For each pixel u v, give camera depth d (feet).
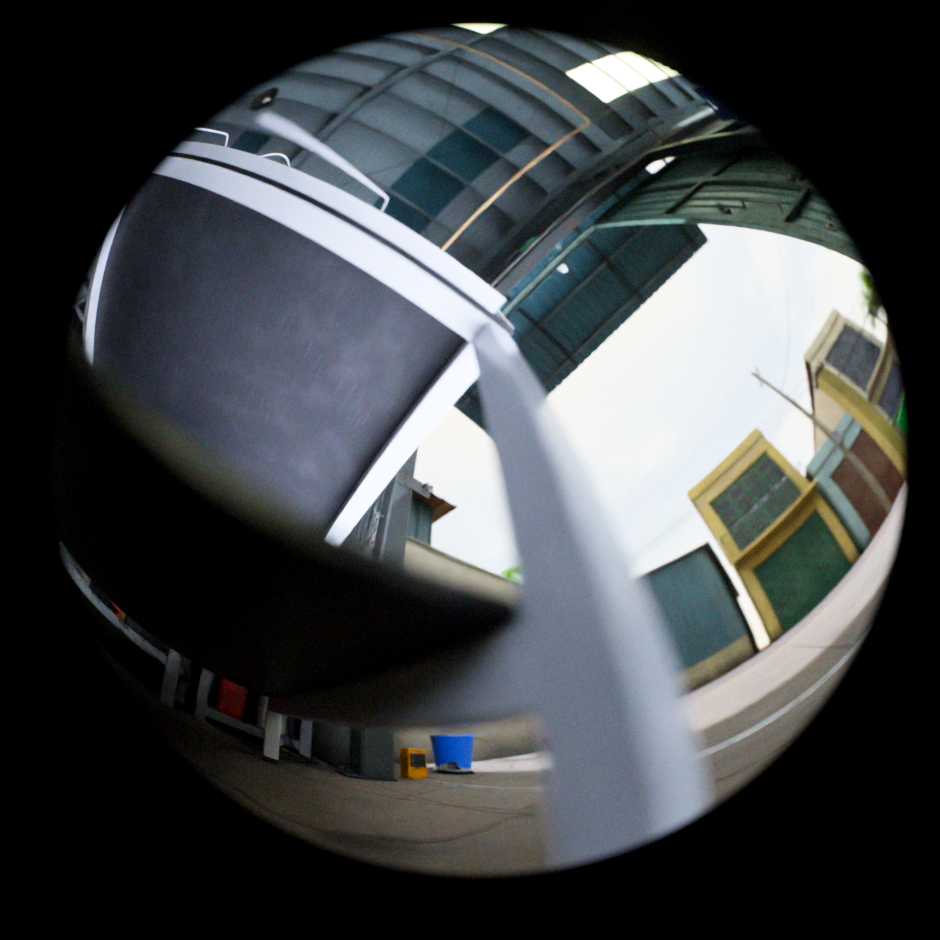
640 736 0.170
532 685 0.306
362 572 0.302
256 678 0.939
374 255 1.180
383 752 2.000
